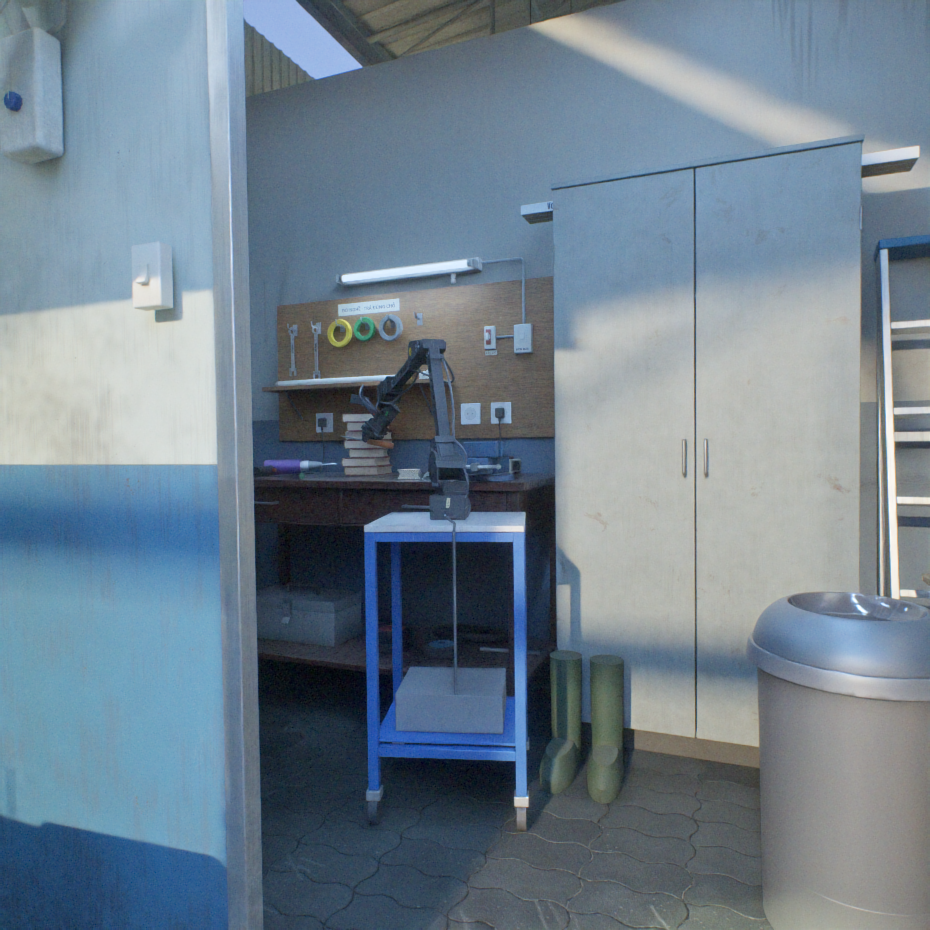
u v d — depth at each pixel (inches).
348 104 115.85
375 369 114.75
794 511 75.62
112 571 46.27
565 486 85.32
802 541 75.42
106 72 44.98
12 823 51.02
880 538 85.07
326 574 120.57
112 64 44.75
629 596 82.77
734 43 92.90
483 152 107.01
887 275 83.13
